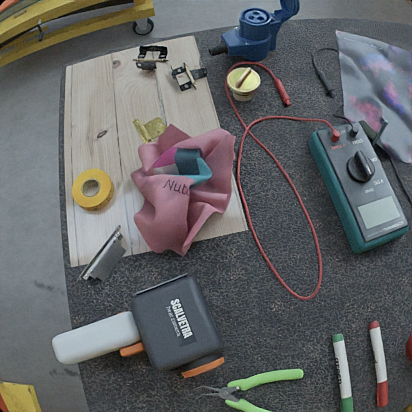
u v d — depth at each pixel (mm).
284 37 628
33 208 1511
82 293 470
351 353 423
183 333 378
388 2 2021
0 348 1275
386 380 391
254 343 438
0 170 1599
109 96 590
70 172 538
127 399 415
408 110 557
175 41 632
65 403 1194
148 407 411
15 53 1637
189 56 614
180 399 414
